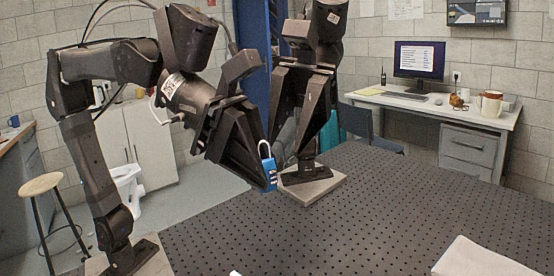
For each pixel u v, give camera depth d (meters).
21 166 1.684
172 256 0.630
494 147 1.541
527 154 1.801
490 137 1.554
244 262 0.606
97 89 2.459
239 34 3.405
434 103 1.983
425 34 2.387
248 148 0.333
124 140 2.367
